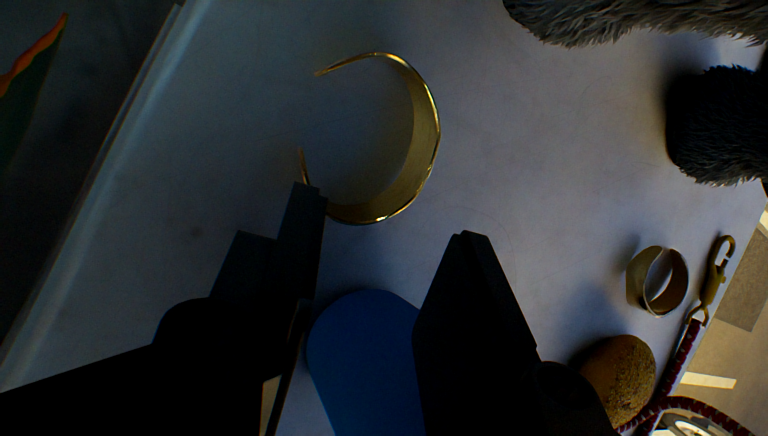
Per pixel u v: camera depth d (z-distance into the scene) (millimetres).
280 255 70
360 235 204
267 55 160
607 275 330
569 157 272
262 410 61
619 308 352
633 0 173
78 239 139
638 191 324
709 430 3866
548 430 66
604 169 295
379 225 208
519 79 234
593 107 273
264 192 172
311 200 89
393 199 196
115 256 145
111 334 150
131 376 50
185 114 148
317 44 170
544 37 208
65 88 668
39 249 700
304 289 68
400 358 161
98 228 140
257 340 57
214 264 167
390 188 203
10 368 138
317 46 170
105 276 145
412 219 218
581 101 265
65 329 141
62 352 142
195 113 150
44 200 688
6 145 244
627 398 329
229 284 71
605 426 72
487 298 89
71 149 693
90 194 153
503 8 216
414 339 114
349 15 174
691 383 4039
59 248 498
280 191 176
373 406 146
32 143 662
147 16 709
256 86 160
